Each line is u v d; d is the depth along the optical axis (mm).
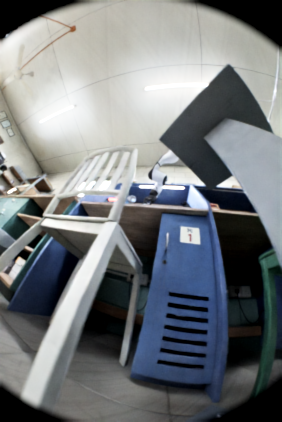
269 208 100
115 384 177
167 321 307
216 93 248
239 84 204
